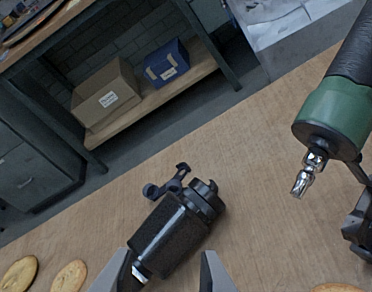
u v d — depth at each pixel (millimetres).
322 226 409
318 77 568
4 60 1856
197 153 613
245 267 430
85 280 567
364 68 264
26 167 2242
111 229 611
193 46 2375
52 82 2614
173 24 2484
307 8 1498
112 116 2316
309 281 379
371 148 438
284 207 452
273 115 570
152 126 2429
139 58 2589
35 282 633
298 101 559
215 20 1917
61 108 2663
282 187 473
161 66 2178
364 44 269
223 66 2047
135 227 581
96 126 2334
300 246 409
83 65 2571
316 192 441
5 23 2062
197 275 459
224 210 502
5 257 740
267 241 435
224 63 2037
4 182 2286
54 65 2489
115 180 698
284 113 559
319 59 594
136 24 2455
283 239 426
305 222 424
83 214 684
